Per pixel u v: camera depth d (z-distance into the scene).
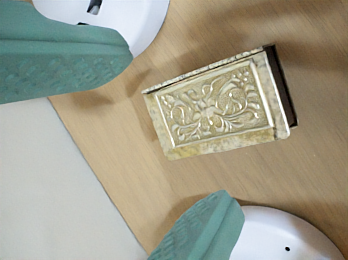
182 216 0.096
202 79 0.152
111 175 0.238
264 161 0.167
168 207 0.216
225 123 0.152
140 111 0.204
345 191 0.148
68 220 0.238
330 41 0.133
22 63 0.057
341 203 0.150
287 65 0.146
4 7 0.057
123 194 0.237
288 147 0.158
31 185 0.233
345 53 0.131
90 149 0.243
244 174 0.176
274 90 0.135
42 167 0.245
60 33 0.067
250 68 0.138
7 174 0.224
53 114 0.275
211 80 0.150
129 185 0.231
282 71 0.146
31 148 0.247
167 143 0.176
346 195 0.148
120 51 0.088
